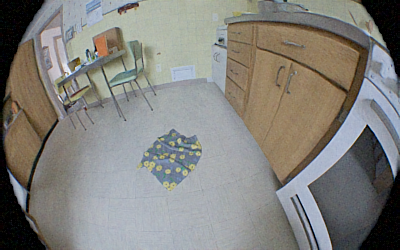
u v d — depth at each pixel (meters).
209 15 1.196
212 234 0.482
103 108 1.514
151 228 0.495
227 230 0.494
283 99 0.490
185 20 1.195
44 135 0.882
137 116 1.291
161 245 0.421
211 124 1.141
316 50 0.242
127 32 1.094
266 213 0.535
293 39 0.320
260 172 0.751
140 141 1.008
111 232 0.414
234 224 0.517
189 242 0.447
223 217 0.555
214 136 1.027
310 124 0.357
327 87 0.250
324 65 0.235
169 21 1.160
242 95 0.895
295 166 0.454
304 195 0.355
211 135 1.037
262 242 0.402
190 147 0.944
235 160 0.843
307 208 0.319
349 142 0.173
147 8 0.955
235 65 0.886
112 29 0.876
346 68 0.153
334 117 0.242
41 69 0.616
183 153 0.906
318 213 0.249
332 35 0.157
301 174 0.389
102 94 1.536
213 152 0.907
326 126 0.281
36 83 0.584
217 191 0.681
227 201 0.628
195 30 1.316
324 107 0.280
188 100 1.482
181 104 1.421
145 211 0.573
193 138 1.017
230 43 0.857
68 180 0.608
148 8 0.960
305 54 0.297
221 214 0.570
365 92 0.099
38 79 0.619
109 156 0.873
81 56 1.012
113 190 0.650
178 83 1.785
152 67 1.530
